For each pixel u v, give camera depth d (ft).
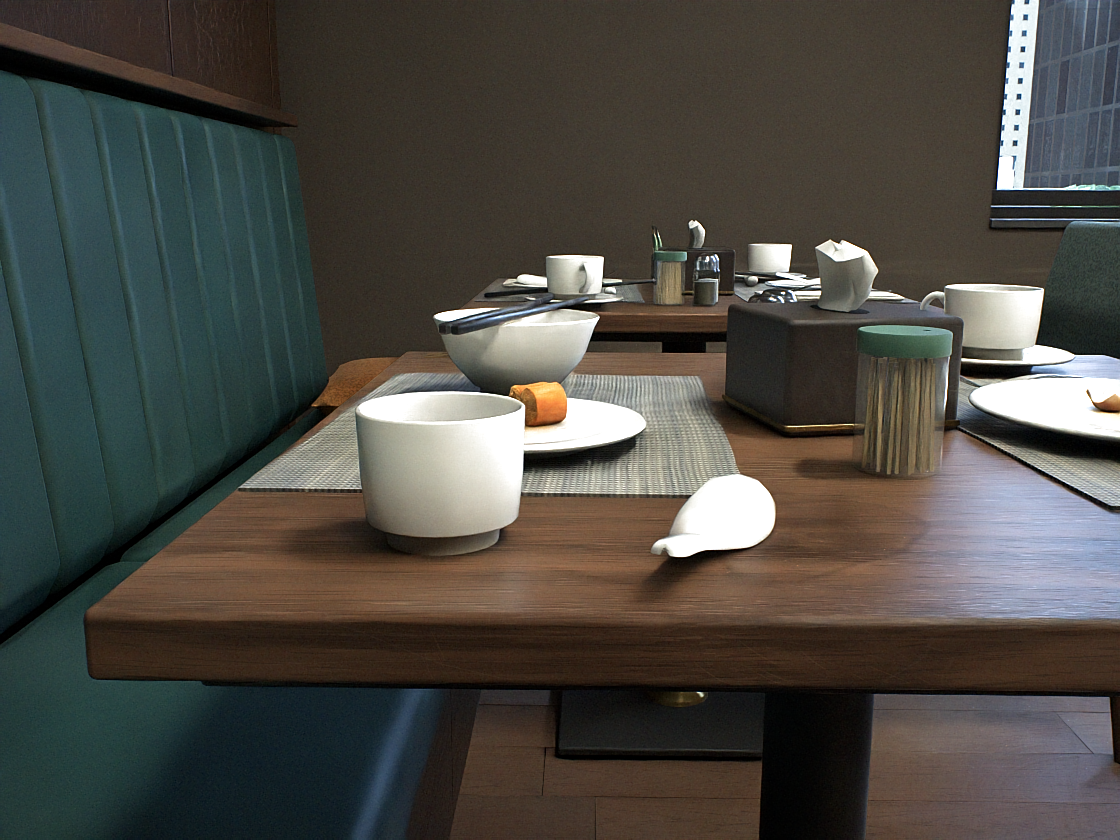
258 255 6.437
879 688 1.251
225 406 5.661
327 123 8.302
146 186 4.887
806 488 1.803
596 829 5.078
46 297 3.906
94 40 5.155
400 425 1.384
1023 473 1.908
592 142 8.287
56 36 4.786
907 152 8.251
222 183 5.915
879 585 1.341
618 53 8.153
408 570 1.393
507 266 8.489
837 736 2.367
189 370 5.196
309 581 1.351
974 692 1.351
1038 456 2.010
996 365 2.958
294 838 2.396
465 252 8.475
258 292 6.421
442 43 8.167
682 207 8.370
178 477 4.947
